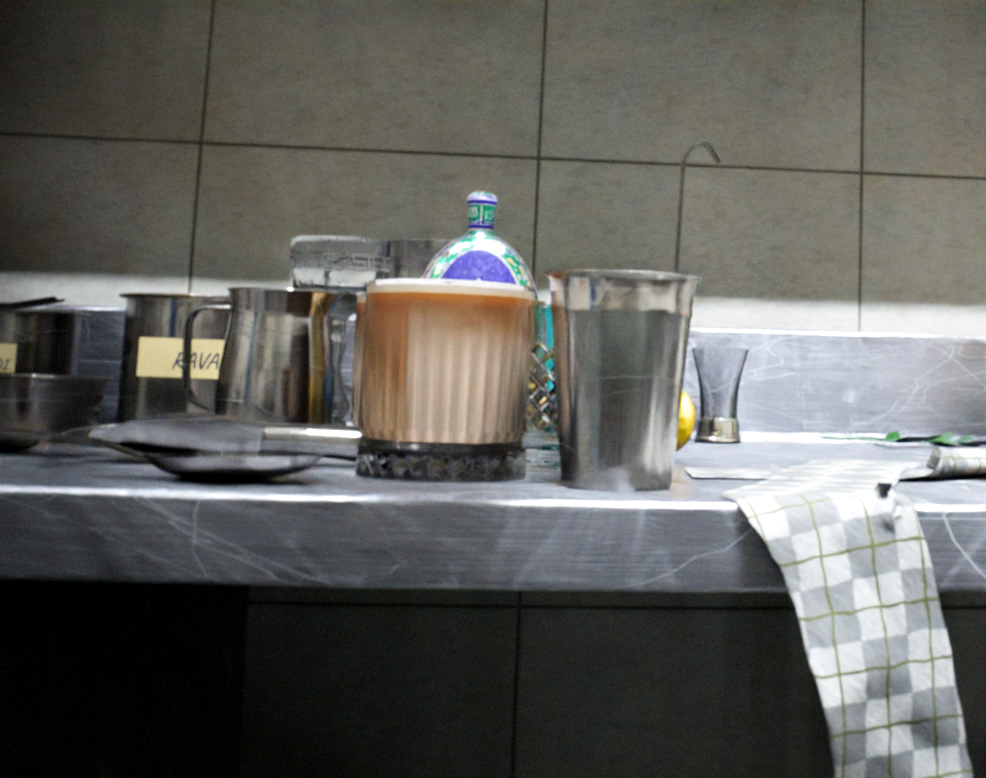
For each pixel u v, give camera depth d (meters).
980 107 1.365
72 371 1.083
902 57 1.362
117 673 0.818
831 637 0.617
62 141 1.242
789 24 1.351
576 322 0.683
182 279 1.239
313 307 0.907
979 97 1.366
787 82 1.342
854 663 0.616
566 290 0.688
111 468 0.706
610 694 1.237
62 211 1.233
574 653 1.238
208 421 0.745
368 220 1.269
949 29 1.372
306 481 0.674
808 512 0.631
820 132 1.339
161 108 1.258
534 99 1.306
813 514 0.631
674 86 1.326
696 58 1.333
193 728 1.011
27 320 1.044
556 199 1.296
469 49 1.305
